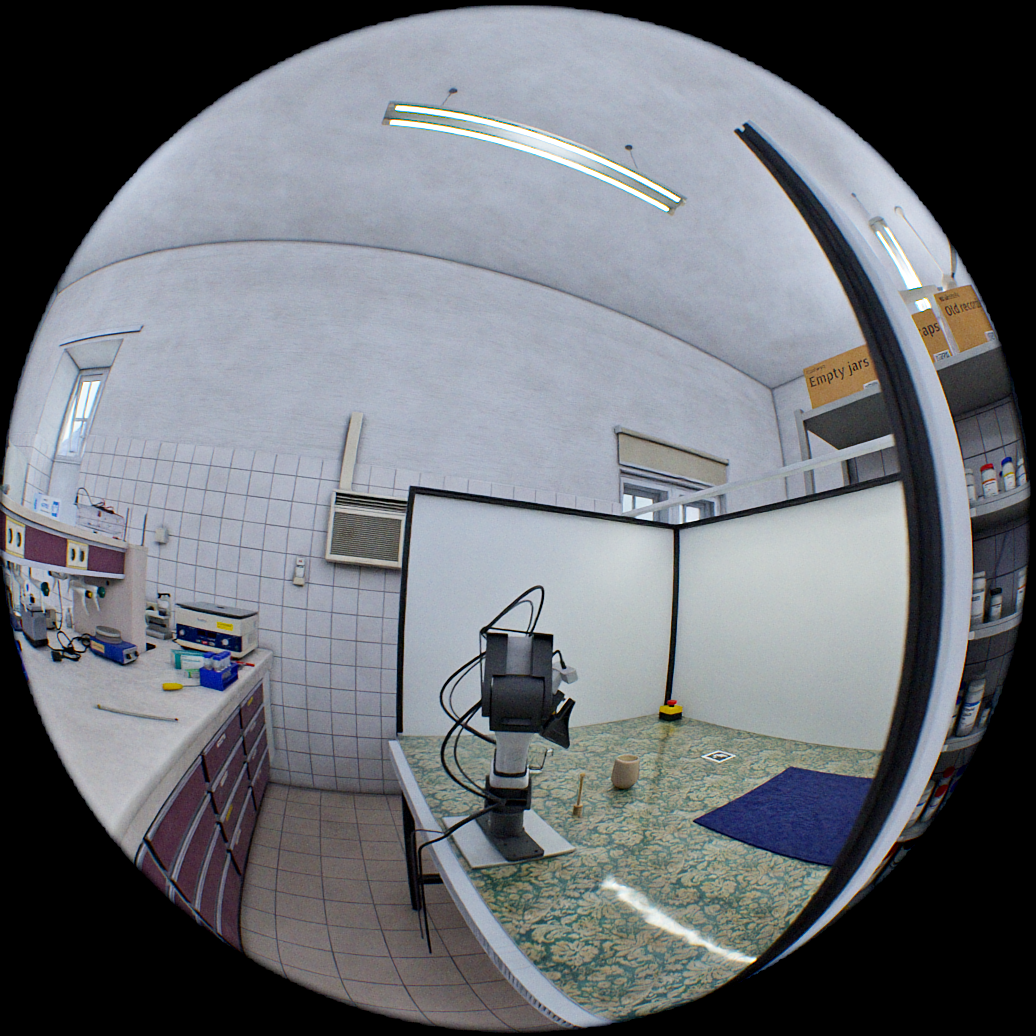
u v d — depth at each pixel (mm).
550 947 286
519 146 1305
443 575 1336
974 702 346
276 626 2072
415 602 1288
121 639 940
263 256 2265
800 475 3854
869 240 1520
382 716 2220
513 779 607
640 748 1156
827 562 1027
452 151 1738
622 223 2323
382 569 2369
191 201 1471
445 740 587
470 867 505
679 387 3542
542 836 618
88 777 188
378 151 1656
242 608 2003
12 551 239
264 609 2058
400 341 2612
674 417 3443
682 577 1665
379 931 795
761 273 2472
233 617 1605
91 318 1498
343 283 2502
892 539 800
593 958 251
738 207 1873
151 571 1767
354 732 2134
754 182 1583
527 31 674
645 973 192
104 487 1640
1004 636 367
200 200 1518
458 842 578
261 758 1501
